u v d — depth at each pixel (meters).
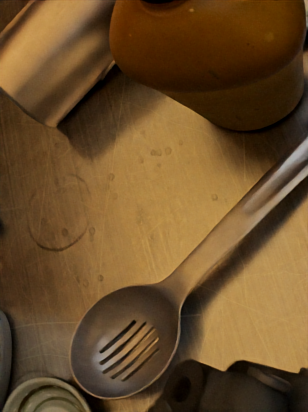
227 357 0.427
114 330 0.463
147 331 0.457
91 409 0.439
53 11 0.464
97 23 0.466
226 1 0.323
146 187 0.494
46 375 0.488
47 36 0.466
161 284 0.435
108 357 0.468
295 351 0.406
